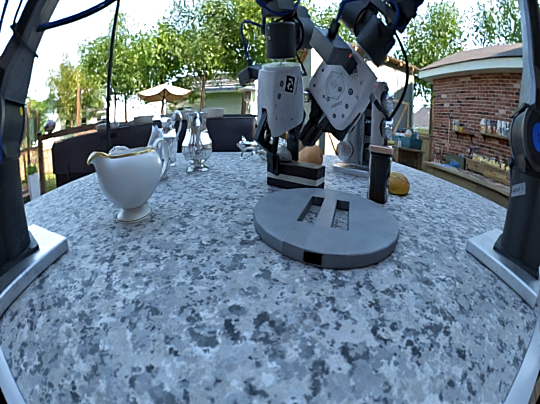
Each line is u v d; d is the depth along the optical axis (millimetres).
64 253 131
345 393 73
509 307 60
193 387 74
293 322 120
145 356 81
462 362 58
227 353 96
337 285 151
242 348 100
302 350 100
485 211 275
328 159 877
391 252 186
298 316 124
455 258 156
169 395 66
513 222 96
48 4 56
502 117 1858
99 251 157
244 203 326
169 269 159
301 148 5457
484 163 2258
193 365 85
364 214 251
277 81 318
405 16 213
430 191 431
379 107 273
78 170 1023
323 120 342
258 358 95
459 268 139
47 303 69
